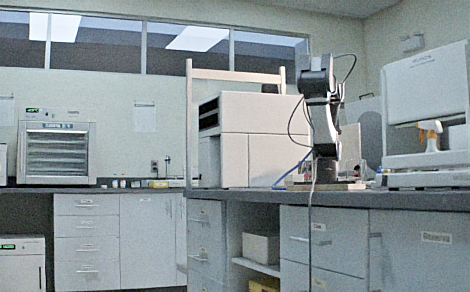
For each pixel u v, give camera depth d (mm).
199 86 5029
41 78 4460
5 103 4319
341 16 5748
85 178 3879
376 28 5632
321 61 1436
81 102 4582
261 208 2088
